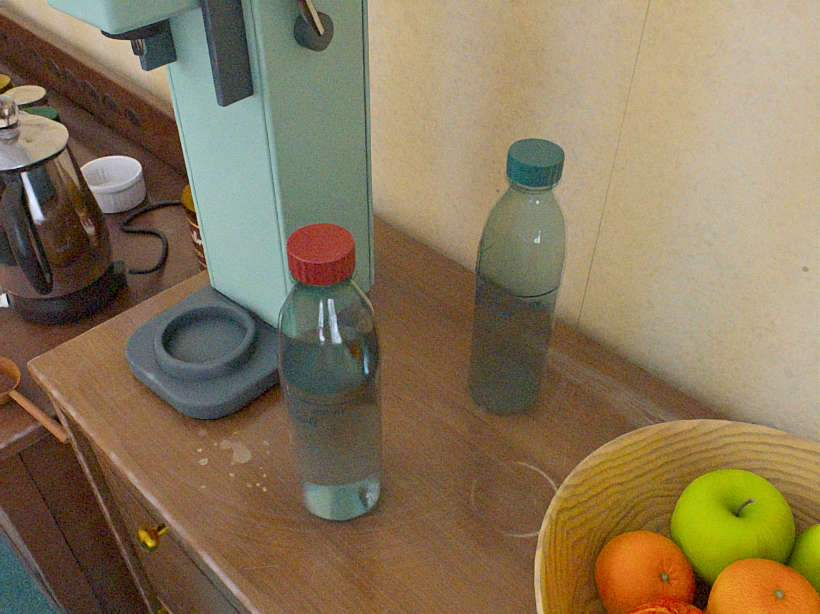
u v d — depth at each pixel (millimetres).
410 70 760
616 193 653
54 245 810
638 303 696
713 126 562
